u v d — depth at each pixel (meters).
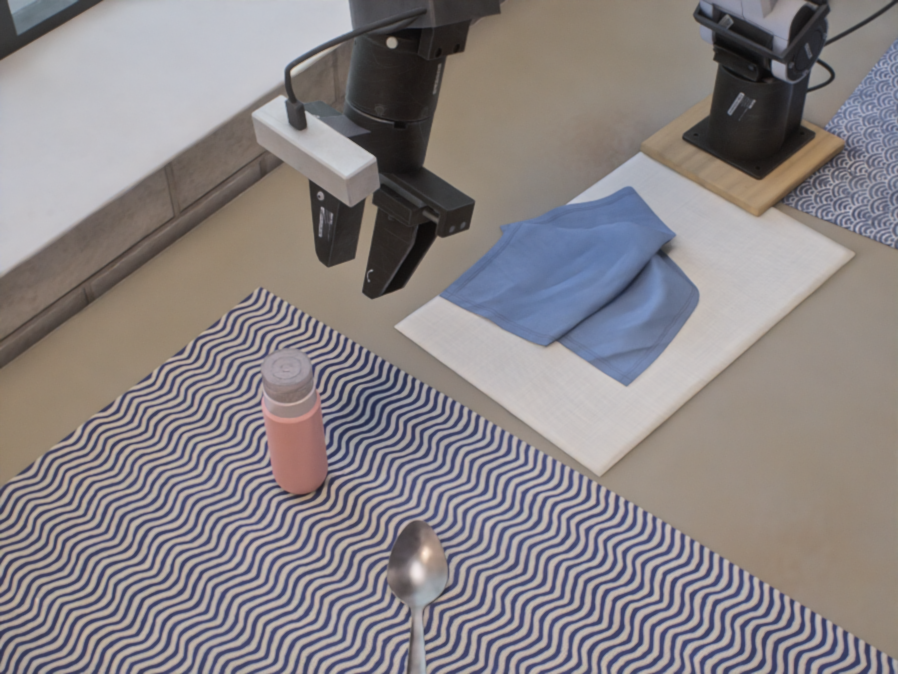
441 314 1.163
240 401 1.100
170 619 0.962
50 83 1.234
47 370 1.126
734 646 0.943
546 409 1.090
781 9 1.142
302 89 1.296
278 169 1.299
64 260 1.145
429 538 0.987
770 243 1.220
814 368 1.120
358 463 1.055
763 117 1.238
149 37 1.282
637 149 1.314
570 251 1.197
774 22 1.148
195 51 1.266
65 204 1.121
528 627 0.956
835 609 0.964
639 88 1.380
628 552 0.997
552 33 1.447
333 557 0.996
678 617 0.959
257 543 1.005
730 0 1.166
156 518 1.021
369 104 0.854
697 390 1.102
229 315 1.166
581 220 1.236
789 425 1.079
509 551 0.999
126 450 1.066
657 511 1.023
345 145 0.836
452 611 0.965
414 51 0.833
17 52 1.268
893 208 1.252
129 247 1.203
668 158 1.285
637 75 1.395
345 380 1.114
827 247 1.215
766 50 1.166
